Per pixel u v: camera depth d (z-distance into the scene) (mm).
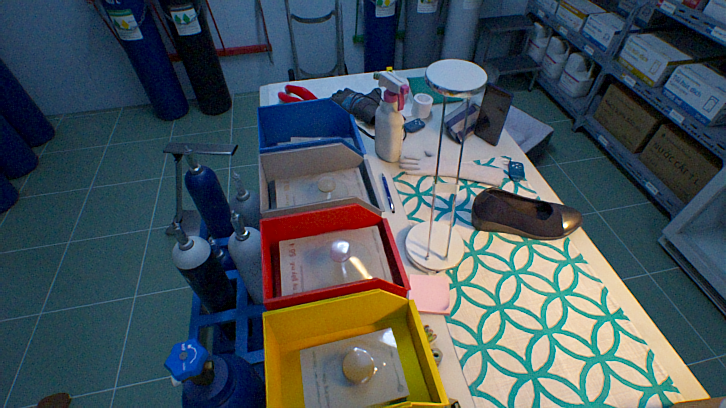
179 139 2470
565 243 800
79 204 2081
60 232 1948
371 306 623
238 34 2538
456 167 930
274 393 533
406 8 2653
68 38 2335
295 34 2620
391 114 878
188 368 555
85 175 2239
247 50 2590
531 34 2837
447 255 741
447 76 587
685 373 621
